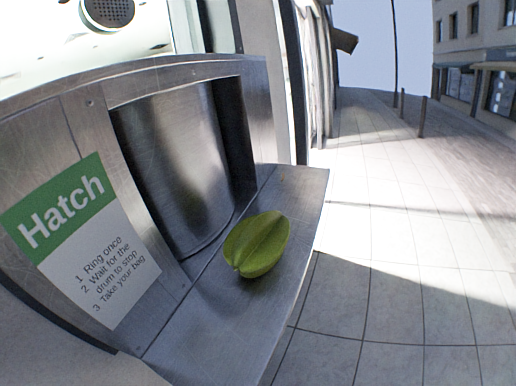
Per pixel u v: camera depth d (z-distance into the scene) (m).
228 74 0.287
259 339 0.194
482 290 0.658
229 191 0.385
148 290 0.195
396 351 0.647
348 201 1.796
